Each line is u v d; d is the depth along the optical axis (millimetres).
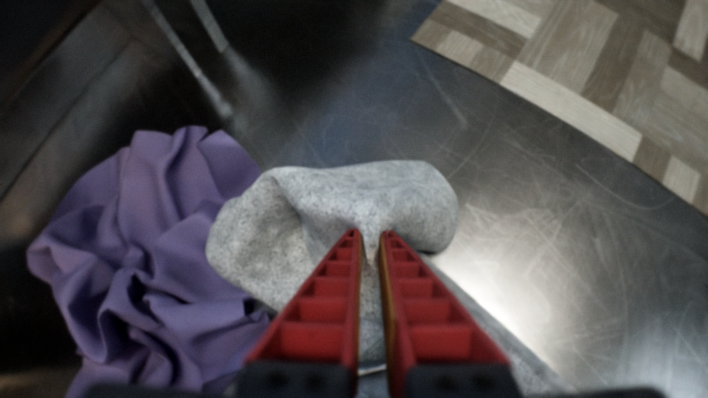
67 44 317
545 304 243
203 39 347
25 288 295
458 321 99
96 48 347
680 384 208
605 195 261
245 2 370
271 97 324
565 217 260
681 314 224
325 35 340
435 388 68
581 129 278
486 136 288
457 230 267
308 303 107
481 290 252
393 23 336
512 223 264
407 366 75
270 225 235
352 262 136
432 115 300
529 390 222
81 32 323
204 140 250
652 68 289
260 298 241
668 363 215
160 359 240
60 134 348
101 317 201
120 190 269
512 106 294
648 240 245
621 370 220
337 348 92
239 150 261
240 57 345
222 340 236
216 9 373
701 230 240
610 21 310
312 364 76
